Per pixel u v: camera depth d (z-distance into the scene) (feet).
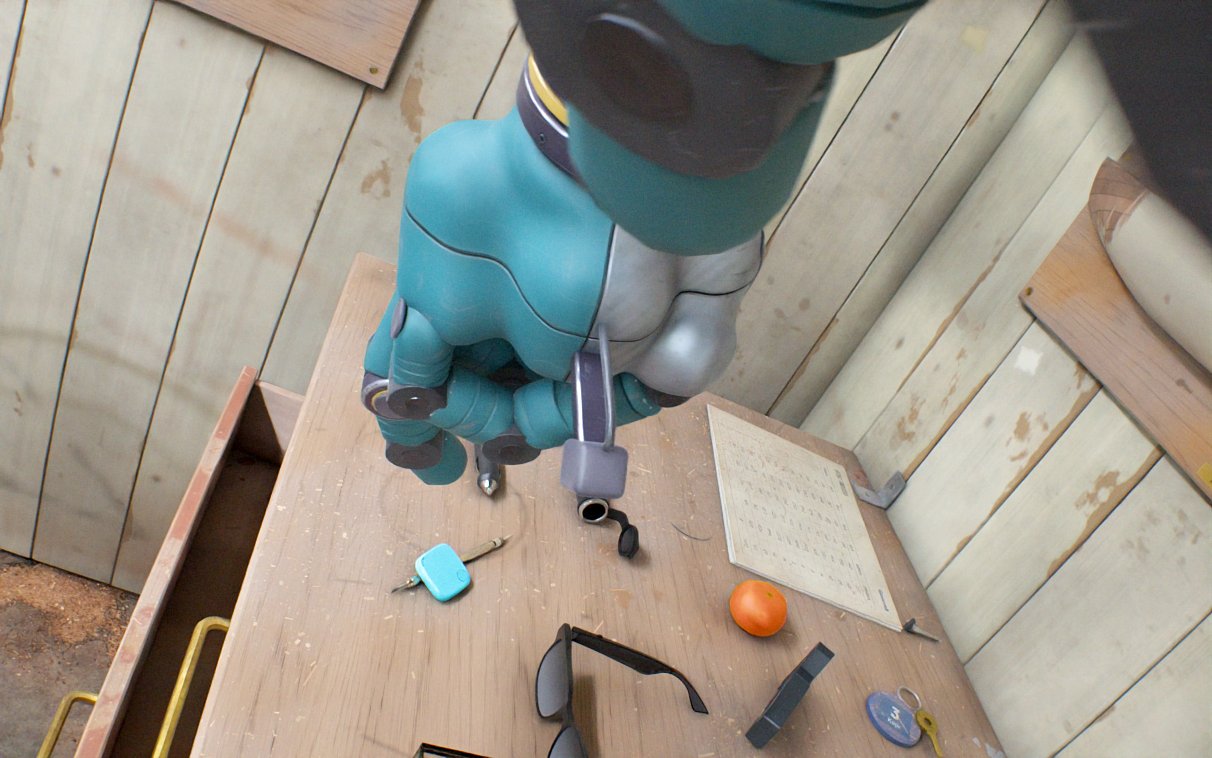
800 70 0.259
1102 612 2.589
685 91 0.272
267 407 3.455
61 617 4.487
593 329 1.061
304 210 3.740
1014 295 3.456
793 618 2.750
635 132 0.312
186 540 2.606
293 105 3.496
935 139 3.836
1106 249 2.869
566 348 1.091
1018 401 3.245
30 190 3.546
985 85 3.718
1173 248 2.422
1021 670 2.790
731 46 0.243
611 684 2.149
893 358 4.067
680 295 1.165
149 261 3.786
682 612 2.511
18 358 3.963
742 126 0.272
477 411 1.284
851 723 2.462
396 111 3.558
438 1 3.343
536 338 1.099
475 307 1.117
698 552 2.794
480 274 1.103
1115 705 2.423
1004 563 3.028
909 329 4.030
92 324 3.916
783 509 3.253
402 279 1.137
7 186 3.523
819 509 3.392
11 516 4.453
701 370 1.179
